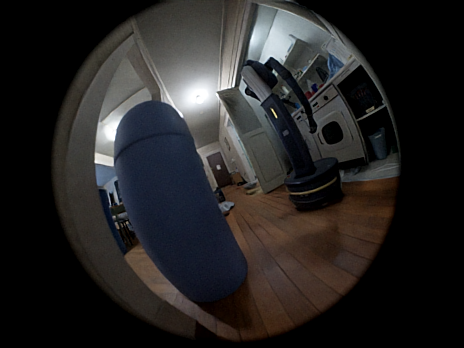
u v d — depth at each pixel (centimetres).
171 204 29.4
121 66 63.5
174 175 33.0
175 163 34.6
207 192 42.3
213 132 517.7
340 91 43.6
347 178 55.2
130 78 98.4
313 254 26.9
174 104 234.8
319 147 99.7
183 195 32.6
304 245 35.9
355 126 43.0
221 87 245.5
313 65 70.4
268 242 54.8
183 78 170.9
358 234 14.2
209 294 22.5
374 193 17.8
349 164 62.0
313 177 54.1
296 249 36.8
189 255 26.3
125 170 26.9
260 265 38.5
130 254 72.4
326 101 63.9
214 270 27.5
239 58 114.2
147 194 27.1
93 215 10.3
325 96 60.7
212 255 29.9
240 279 31.0
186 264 24.8
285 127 67.6
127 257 63.5
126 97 128.1
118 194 367.2
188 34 76.3
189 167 38.8
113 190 366.6
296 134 63.3
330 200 48.3
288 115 64.6
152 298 9.1
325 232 33.4
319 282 11.7
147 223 25.3
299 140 62.8
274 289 20.5
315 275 16.1
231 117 171.0
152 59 92.6
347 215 29.3
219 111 362.2
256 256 46.9
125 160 27.2
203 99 244.6
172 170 33.1
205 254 28.8
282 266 31.3
